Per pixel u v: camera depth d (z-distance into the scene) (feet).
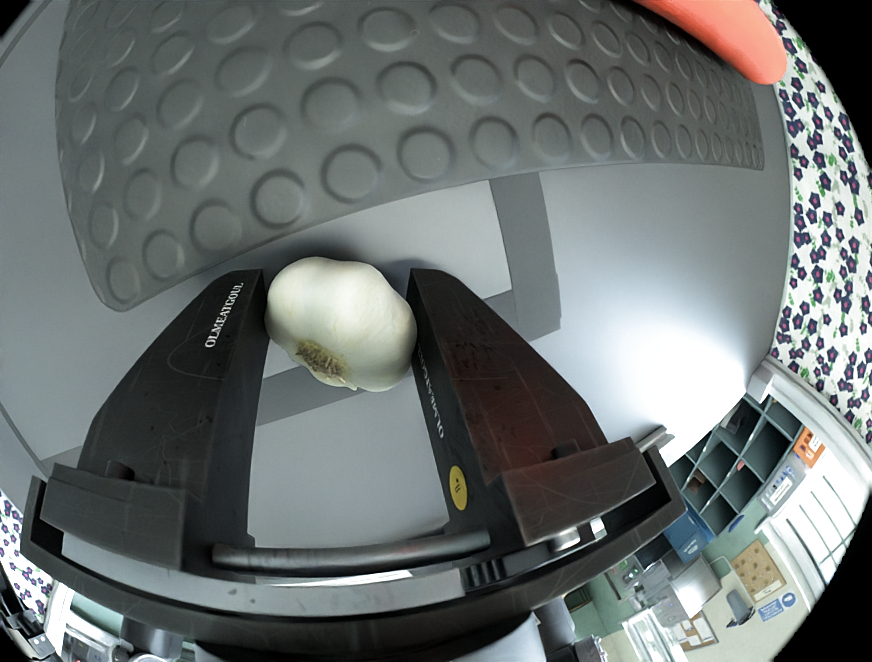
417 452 0.497
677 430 0.697
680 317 0.484
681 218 0.386
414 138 0.294
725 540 2.534
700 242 0.414
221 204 0.290
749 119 0.274
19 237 0.210
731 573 1.991
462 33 0.239
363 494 0.529
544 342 0.442
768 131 0.287
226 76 0.225
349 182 0.306
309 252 0.340
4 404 0.309
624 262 0.406
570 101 0.285
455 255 0.367
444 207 0.340
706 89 0.257
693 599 2.298
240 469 0.193
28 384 0.316
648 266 0.416
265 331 0.311
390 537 0.617
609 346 0.472
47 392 0.336
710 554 2.868
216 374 0.188
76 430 0.384
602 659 0.256
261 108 0.252
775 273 0.535
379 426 0.461
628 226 0.380
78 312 0.301
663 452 0.606
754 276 0.501
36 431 0.364
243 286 0.266
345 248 0.344
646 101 0.282
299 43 0.224
